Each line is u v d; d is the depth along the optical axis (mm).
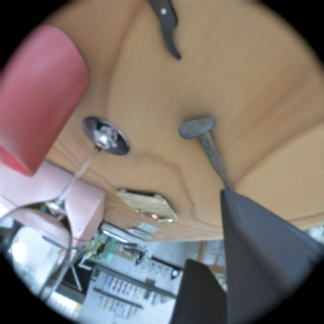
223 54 93
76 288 1259
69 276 1506
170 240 685
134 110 158
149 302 3454
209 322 58
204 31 87
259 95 105
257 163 156
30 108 88
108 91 149
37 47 90
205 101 124
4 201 326
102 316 3007
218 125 137
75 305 1139
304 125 108
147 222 548
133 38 103
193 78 113
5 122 74
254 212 52
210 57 98
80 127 217
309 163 131
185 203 299
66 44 110
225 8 74
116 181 334
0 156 130
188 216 351
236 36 83
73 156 311
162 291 3410
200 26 85
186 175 220
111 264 3577
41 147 104
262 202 207
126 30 100
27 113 86
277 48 79
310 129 108
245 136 136
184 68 109
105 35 107
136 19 93
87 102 172
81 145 260
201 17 81
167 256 4076
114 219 762
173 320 57
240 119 125
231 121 130
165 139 176
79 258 2675
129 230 781
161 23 88
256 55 87
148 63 115
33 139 94
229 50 90
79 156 299
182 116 143
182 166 206
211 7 76
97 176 352
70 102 123
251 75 97
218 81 108
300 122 107
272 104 106
